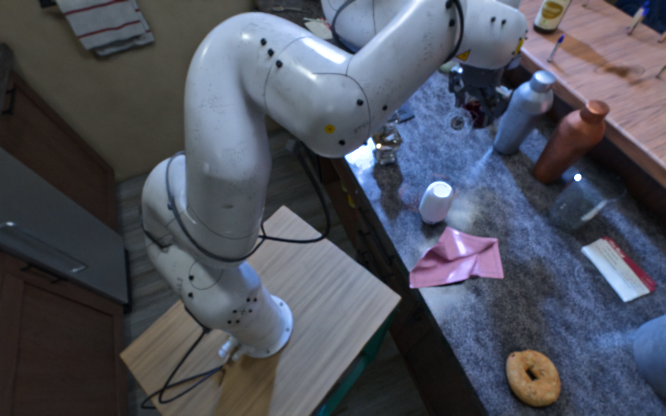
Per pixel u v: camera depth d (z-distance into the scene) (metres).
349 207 1.758
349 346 0.658
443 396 1.013
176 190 0.370
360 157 0.917
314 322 0.686
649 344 0.597
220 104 0.291
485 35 0.406
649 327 0.619
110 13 1.325
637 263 0.720
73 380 1.124
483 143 0.919
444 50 0.293
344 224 1.706
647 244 0.741
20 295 1.033
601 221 0.776
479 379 0.622
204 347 0.672
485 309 0.688
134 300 1.691
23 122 1.361
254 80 0.288
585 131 0.682
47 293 1.153
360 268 0.741
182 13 1.489
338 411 1.390
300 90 0.256
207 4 1.498
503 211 0.805
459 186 0.849
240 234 0.355
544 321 0.669
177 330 0.693
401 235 0.786
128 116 1.777
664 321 0.588
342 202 1.776
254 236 0.381
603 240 0.749
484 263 0.738
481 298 0.700
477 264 0.723
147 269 1.776
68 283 1.261
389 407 1.387
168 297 1.689
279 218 0.821
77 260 1.246
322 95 0.245
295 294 0.719
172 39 1.558
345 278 0.731
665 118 0.725
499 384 0.616
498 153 0.898
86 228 1.461
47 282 1.160
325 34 1.225
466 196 0.833
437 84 1.055
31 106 1.453
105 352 1.334
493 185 0.845
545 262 0.733
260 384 0.632
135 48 1.529
